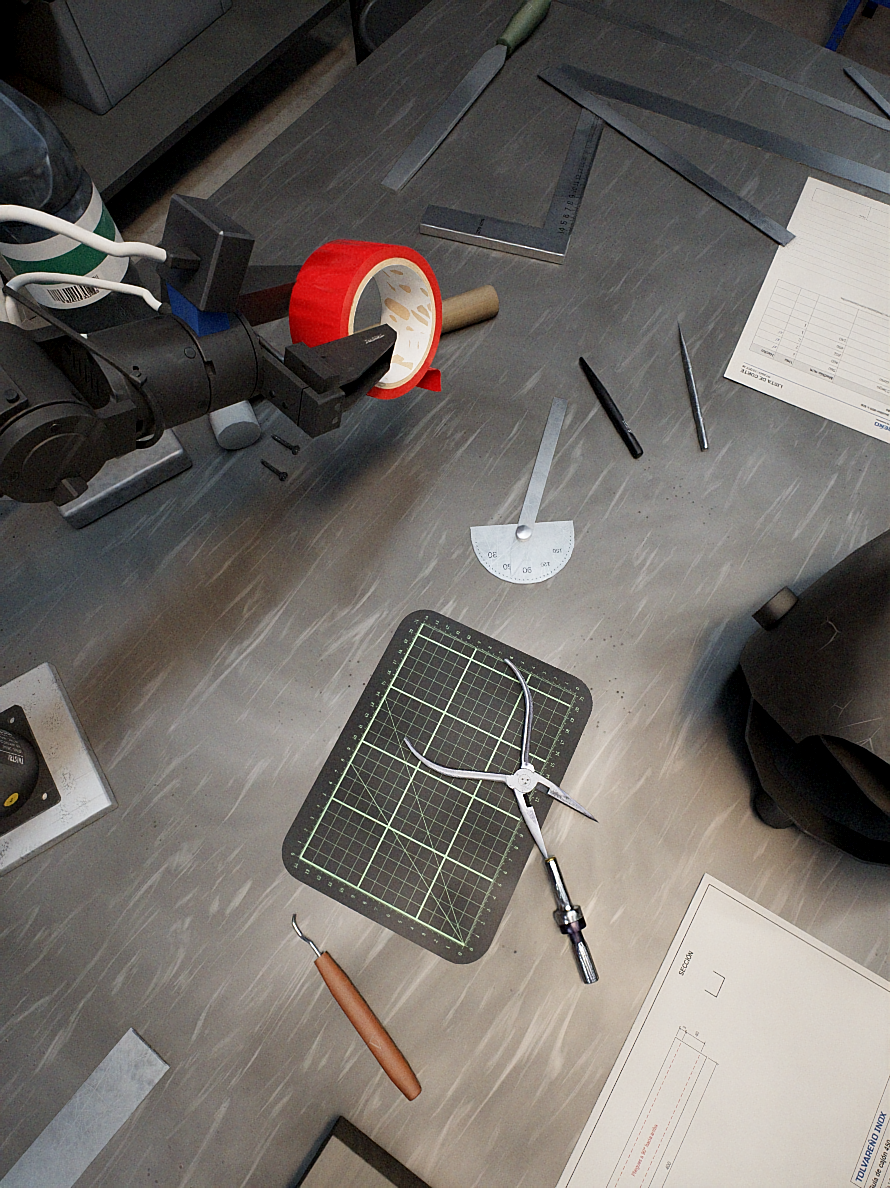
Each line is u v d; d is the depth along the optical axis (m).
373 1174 0.464
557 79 0.847
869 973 0.537
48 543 0.656
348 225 0.778
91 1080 0.514
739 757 0.591
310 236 0.773
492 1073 0.518
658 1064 0.518
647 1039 0.524
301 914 0.553
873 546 0.477
